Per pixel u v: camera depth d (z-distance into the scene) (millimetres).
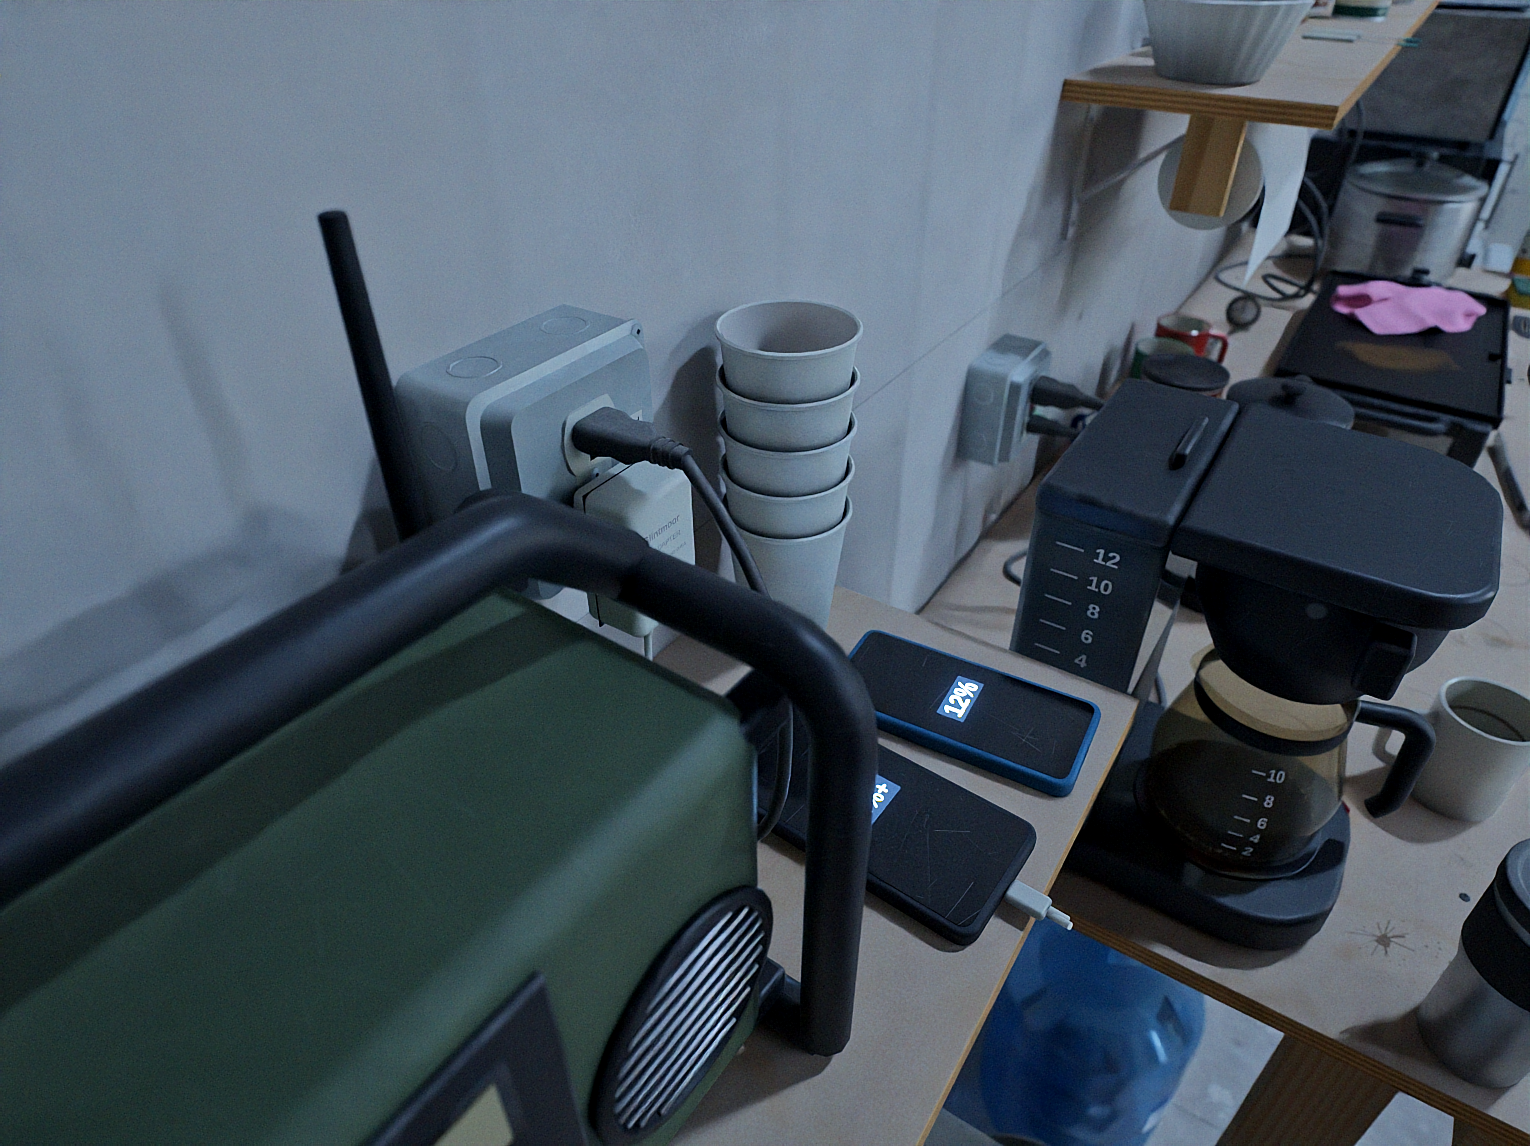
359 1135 196
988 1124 1464
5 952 219
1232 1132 1001
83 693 310
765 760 514
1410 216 1714
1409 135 2034
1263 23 810
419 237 361
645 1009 275
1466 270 1926
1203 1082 1513
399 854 241
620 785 259
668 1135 340
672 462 375
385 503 388
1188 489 587
